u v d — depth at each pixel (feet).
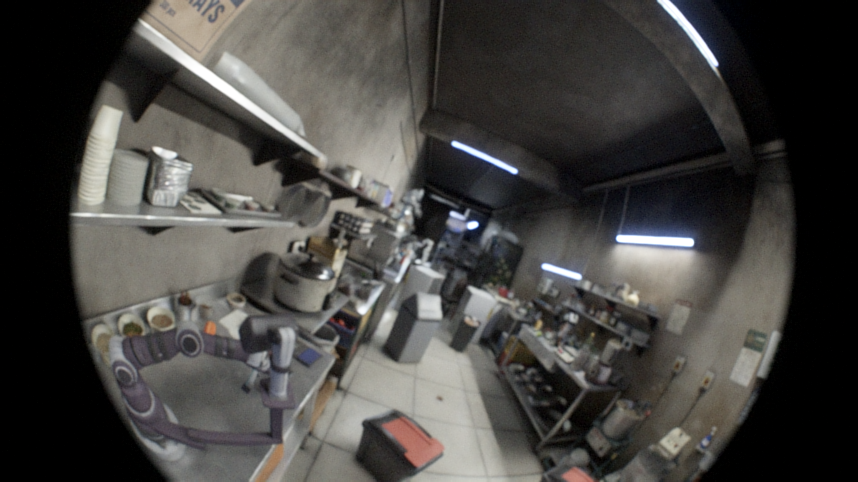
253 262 3.064
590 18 2.725
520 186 17.478
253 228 2.373
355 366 6.219
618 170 8.224
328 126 3.808
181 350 0.547
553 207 14.630
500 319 12.529
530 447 4.317
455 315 12.975
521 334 8.589
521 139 10.578
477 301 11.712
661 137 4.626
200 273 1.842
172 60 0.323
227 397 1.063
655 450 1.295
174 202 0.891
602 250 8.401
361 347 7.460
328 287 3.438
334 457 2.665
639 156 6.366
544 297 11.652
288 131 1.811
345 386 5.104
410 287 12.302
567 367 5.162
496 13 4.031
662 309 4.244
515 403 6.815
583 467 2.707
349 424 3.805
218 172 1.781
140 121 0.461
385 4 2.873
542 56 4.931
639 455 1.527
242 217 1.716
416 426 3.031
